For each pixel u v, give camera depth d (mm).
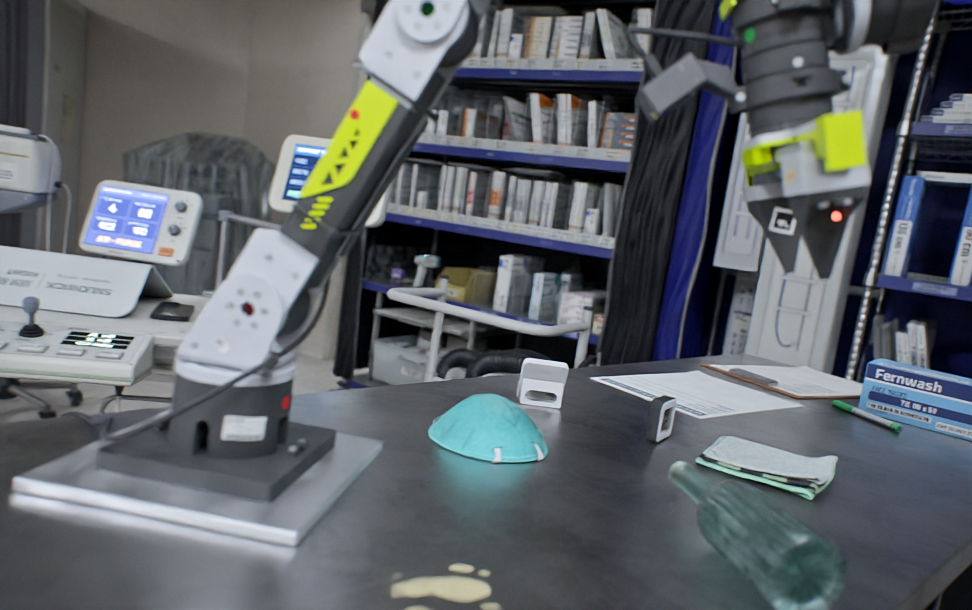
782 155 489
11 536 470
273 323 563
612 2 3248
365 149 537
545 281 3003
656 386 1187
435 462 700
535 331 1458
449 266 3985
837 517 714
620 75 2735
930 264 2762
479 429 740
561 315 2940
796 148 464
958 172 2706
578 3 3218
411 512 583
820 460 845
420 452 722
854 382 1497
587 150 2825
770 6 489
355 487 616
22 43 4176
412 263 3947
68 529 486
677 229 2617
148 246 1857
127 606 412
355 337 3476
